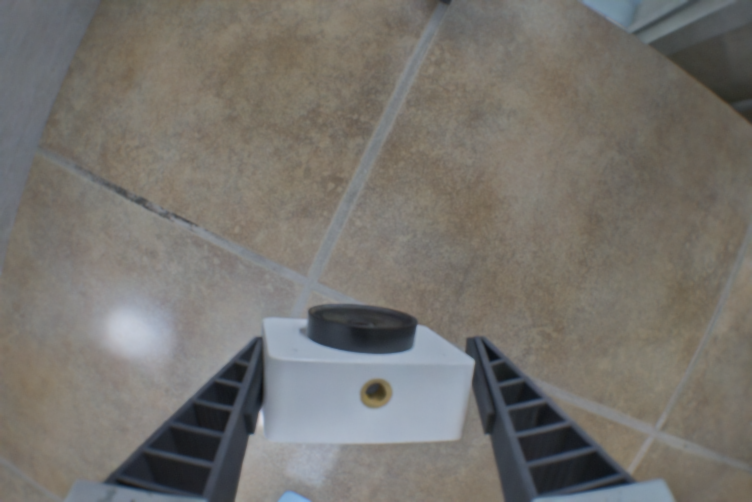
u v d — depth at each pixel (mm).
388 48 421
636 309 449
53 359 459
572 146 431
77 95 425
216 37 420
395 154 433
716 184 434
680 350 455
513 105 427
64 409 466
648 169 433
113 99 426
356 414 117
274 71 424
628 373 458
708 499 481
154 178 436
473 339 137
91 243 443
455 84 425
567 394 460
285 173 435
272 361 112
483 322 451
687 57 968
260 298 449
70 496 74
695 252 442
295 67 424
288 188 437
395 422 119
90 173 435
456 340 453
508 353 455
